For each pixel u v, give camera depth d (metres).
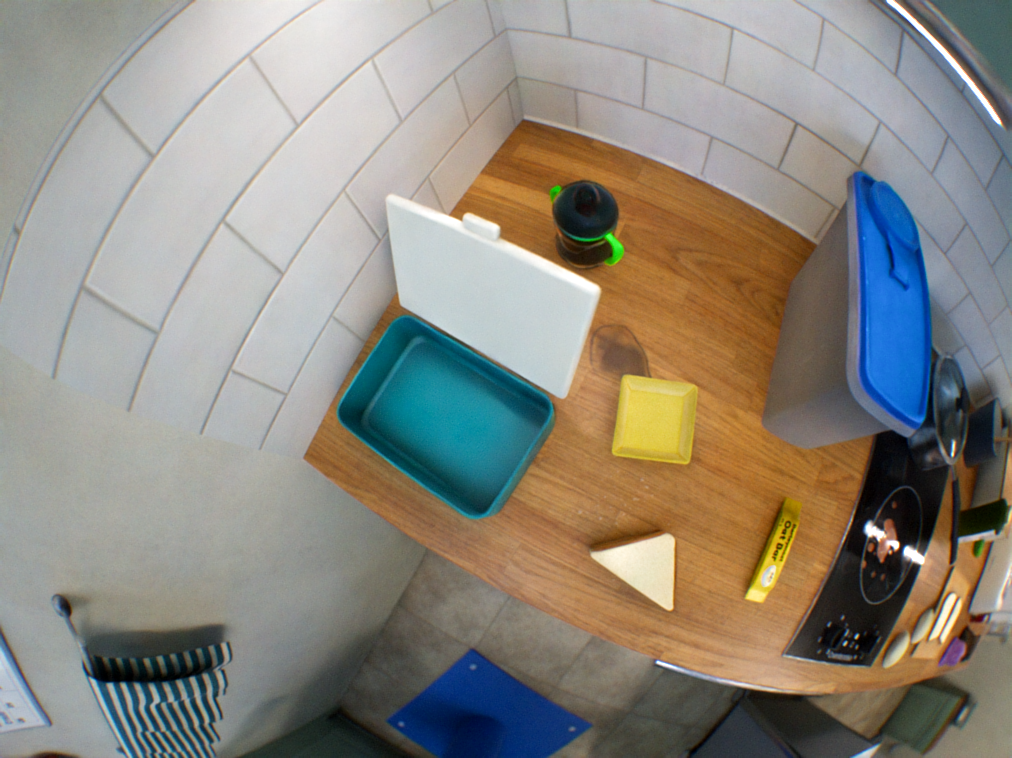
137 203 0.179
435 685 1.186
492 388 0.497
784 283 0.476
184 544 0.349
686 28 0.303
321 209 0.365
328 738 0.933
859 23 0.092
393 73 0.337
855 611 0.325
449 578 1.305
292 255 0.361
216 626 0.431
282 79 0.235
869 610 0.315
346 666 1.106
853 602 0.332
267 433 0.432
